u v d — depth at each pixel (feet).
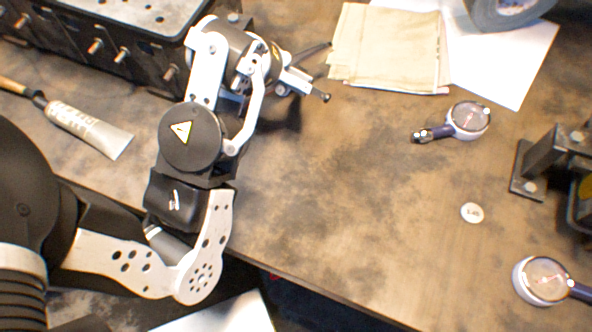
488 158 1.814
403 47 2.044
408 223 1.685
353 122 1.918
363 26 2.125
